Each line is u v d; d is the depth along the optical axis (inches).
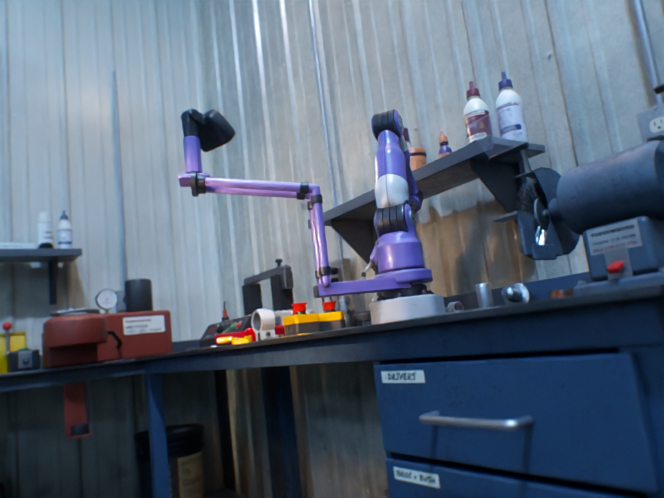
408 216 43.71
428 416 29.92
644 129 45.34
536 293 54.47
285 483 94.23
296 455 91.04
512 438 27.14
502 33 60.04
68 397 78.18
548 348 26.26
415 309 41.18
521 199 42.97
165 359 74.06
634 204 36.00
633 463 22.30
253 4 108.35
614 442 22.94
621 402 22.69
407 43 71.51
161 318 94.40
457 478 30.13
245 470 113.92
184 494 93.55
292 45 97.19
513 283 58.16
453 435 30.36
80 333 74.25
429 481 31.89
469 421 27.41
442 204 67.56
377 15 77.70
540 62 56.16
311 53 91.97
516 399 26.94
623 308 23.31
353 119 82.50
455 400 30.22
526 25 57.35
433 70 68.48
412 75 70.76
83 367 79.17
